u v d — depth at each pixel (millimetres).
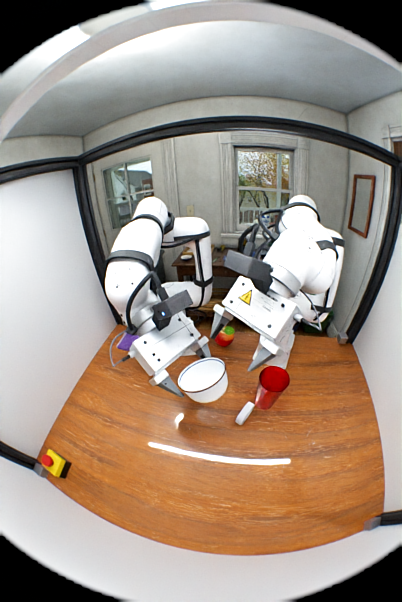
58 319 502
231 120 310
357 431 360
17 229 299
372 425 354
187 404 529
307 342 700
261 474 332
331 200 1380
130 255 260
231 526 211
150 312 299
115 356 693
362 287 1205
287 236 260
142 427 460
